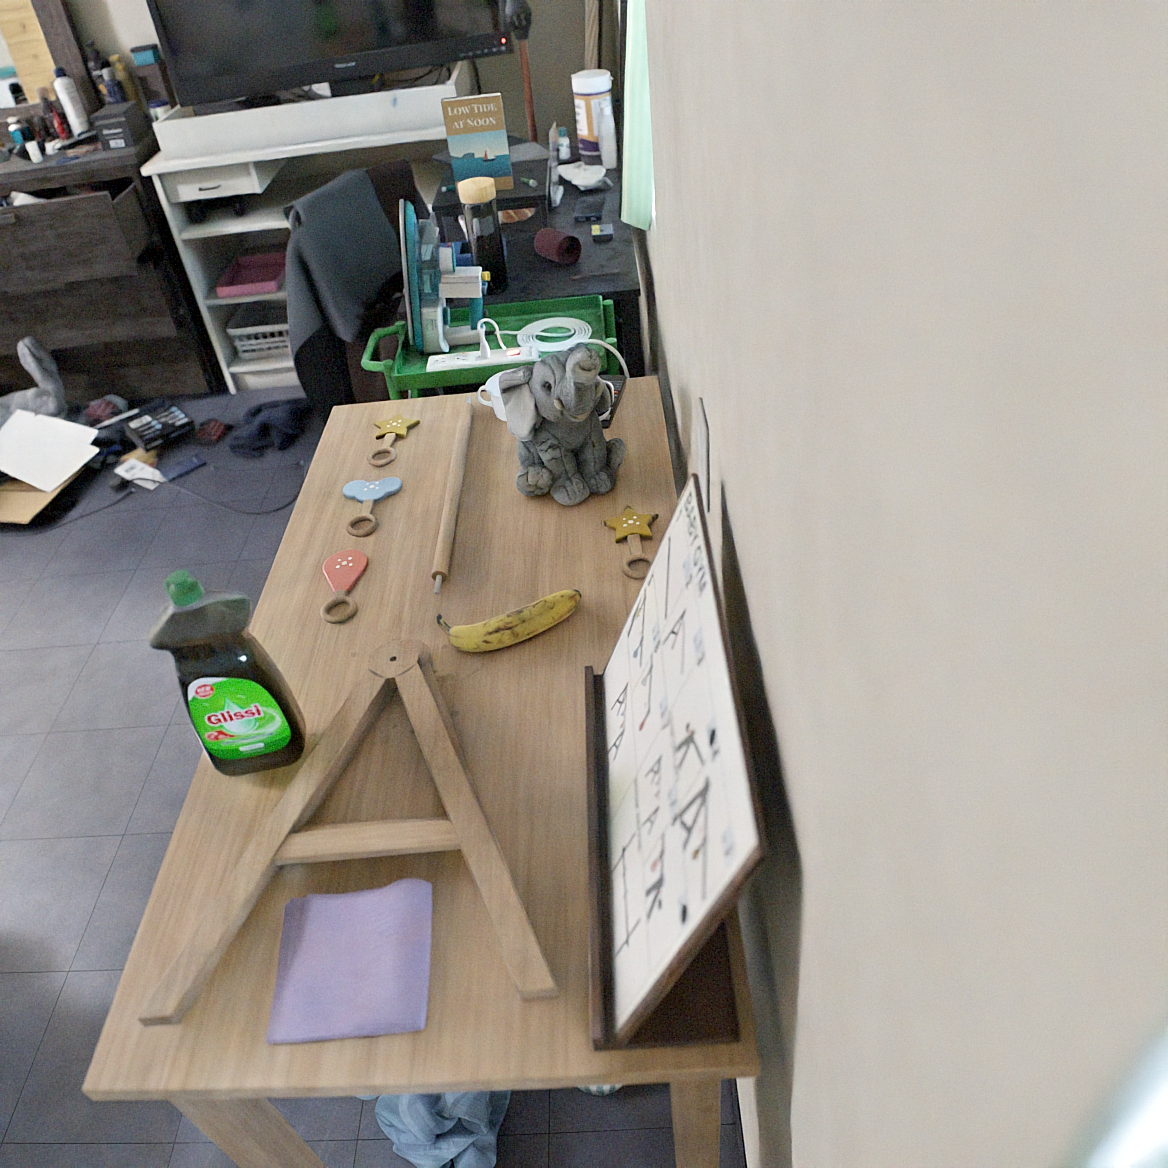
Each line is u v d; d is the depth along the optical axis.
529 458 1.403
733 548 0.862
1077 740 0.202
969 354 0.247
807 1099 0.649
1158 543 0.164
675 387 1.523
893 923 0.375
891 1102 0.397
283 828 0.951
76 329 3.148
